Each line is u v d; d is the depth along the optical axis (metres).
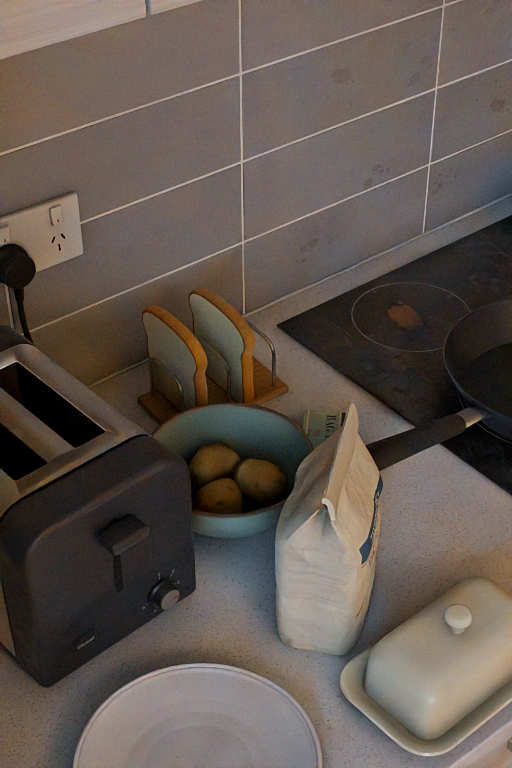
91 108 1.225
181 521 1.083
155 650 1.111
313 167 1.467
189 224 1.386
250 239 1.462
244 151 1.385
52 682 1.063
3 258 1.218
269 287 1.524
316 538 1.034
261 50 1.327
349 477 1.057
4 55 0.777
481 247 1.633
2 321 1.286
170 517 1.069
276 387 1.393
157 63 1.249
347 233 1.567
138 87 1.248
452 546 1.211
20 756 1.024
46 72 1.172
